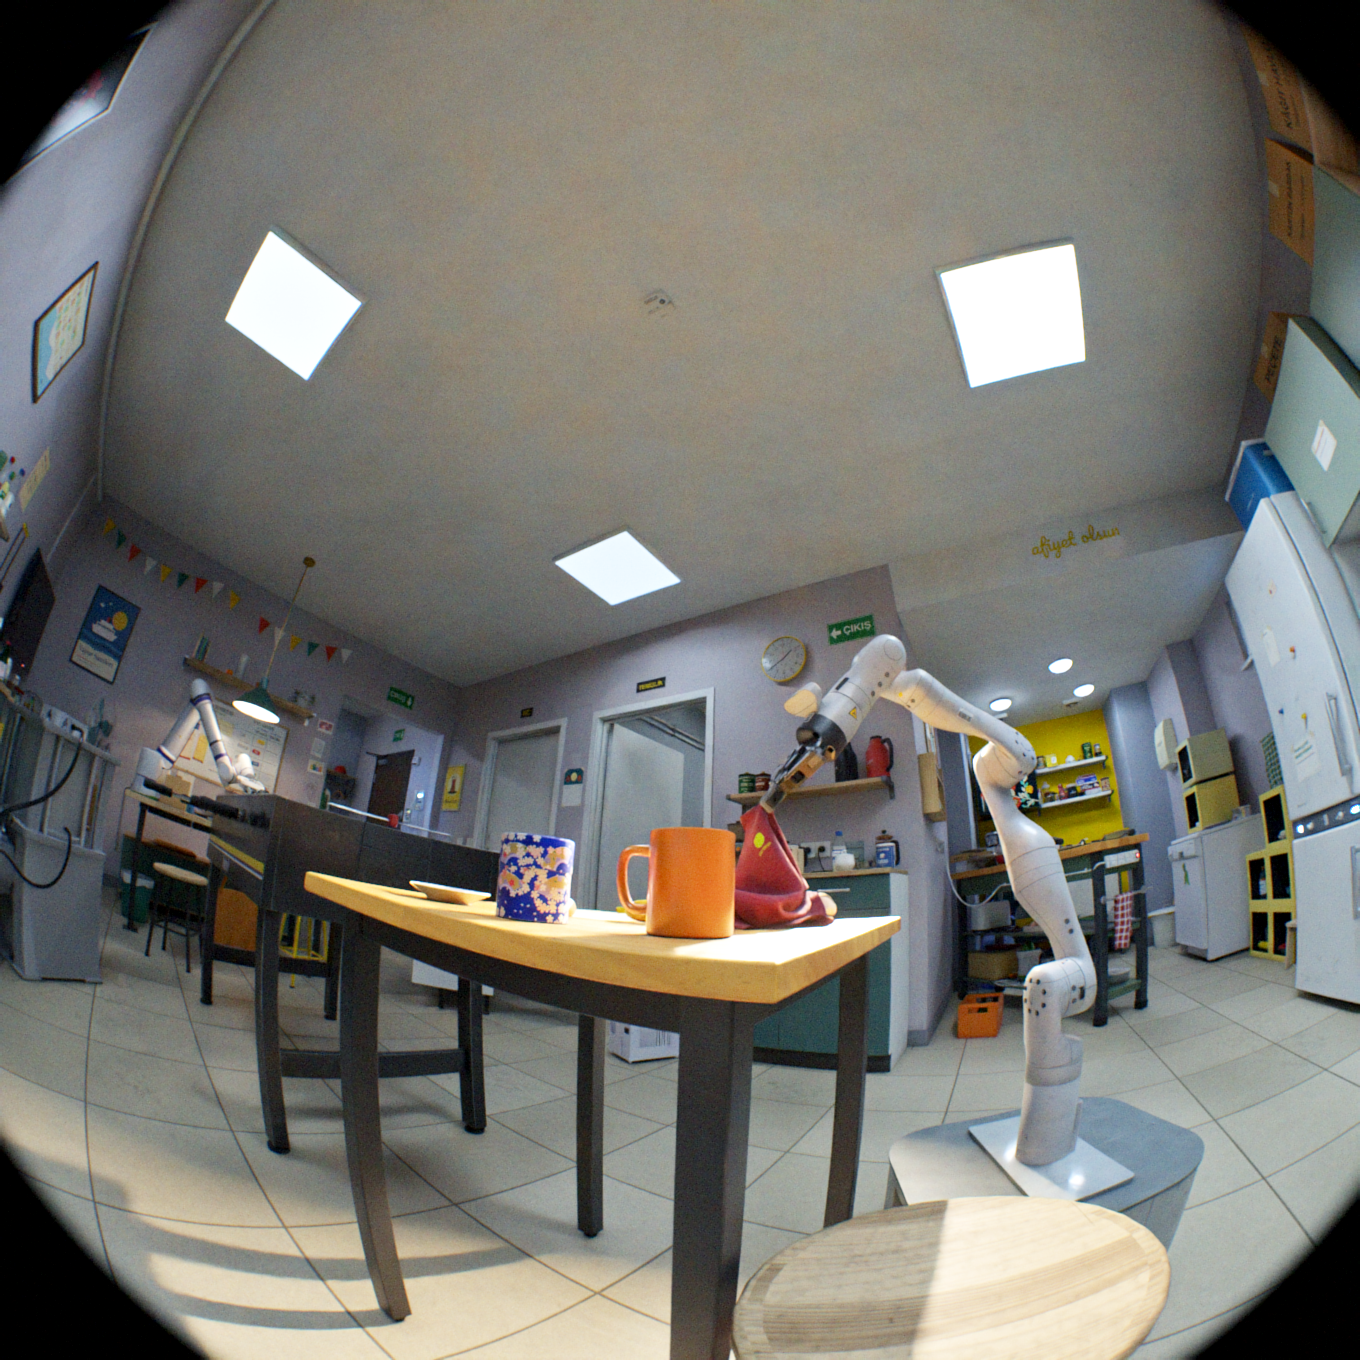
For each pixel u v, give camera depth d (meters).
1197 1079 0.684
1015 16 0.407
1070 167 0.866
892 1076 1.579
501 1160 0.864
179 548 2.675
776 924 0.589
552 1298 0.381
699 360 1.901
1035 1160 0.408
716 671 3.468
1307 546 0.894
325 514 2.667
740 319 1.717
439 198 1.167
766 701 3.178
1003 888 2.600
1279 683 1.135
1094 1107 0.515
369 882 1.018
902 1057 1.802
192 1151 0.336
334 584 3.386
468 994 1.172
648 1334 0.316
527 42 0.687
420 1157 0.766
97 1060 0.344
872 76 0.790
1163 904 2.874
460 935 0.353
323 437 2.118
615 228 1.371
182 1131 0.373
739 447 2.332
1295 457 0.870
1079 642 3.110
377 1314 0.203
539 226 1.339
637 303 1.660
